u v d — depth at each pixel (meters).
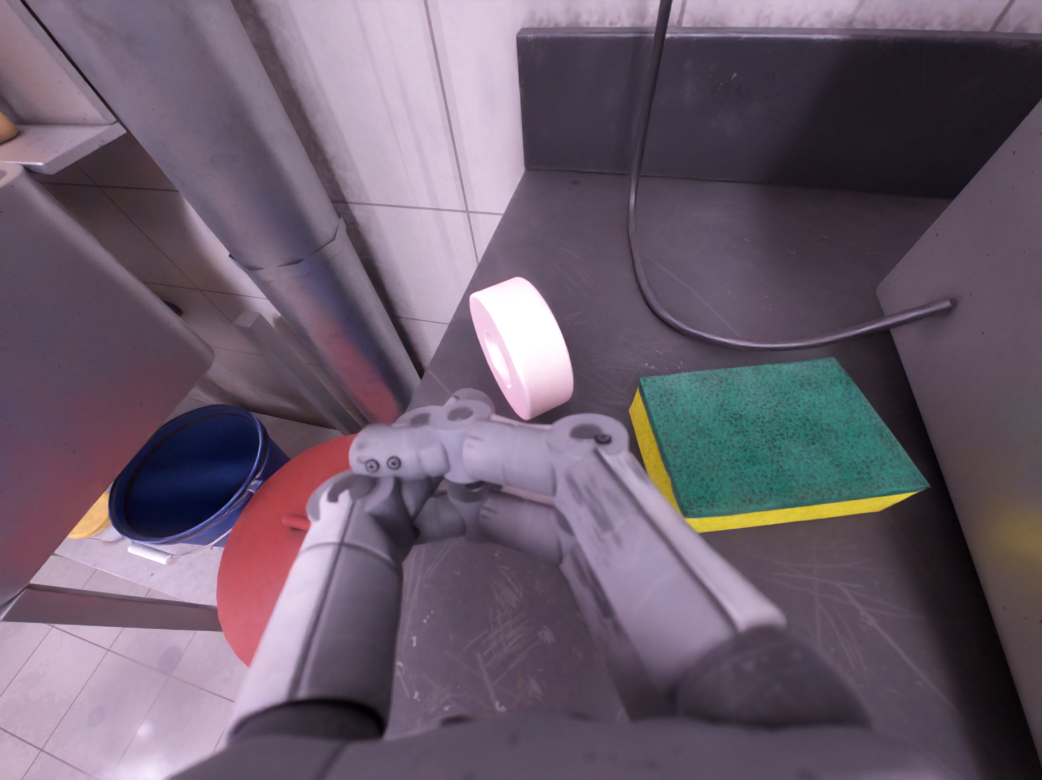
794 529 0.169
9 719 0.835
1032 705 0.116
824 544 0.165
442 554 0.173
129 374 0.467
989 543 0.139
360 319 0.493
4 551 0.383
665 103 0.296
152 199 0.544
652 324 0.243
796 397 0.171
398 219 0.472
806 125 0.286
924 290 0.190
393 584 0.072
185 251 0.627
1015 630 0.125
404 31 0.311
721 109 0.291
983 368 0.153
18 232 0.354
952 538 0.163
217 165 0.310
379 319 0.527
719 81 0.277
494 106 0.343
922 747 0.127
